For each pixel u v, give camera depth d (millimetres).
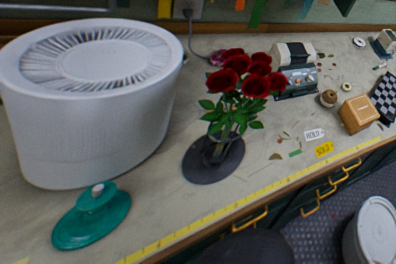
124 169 743
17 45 552
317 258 1559
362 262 1456
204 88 1002
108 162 685
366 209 1609
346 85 1327
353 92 1326
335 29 1614
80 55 593
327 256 1585
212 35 1189
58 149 603
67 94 522
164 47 666
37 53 573
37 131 566
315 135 1059
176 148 842
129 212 723
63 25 605
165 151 827
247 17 1227
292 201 1187
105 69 591
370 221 1580
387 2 1692
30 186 702
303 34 1473
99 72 583
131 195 743
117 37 675
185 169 811
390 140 1222
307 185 1135
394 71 1628
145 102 610
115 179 752
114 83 587
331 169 1009
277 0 1234
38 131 565
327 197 1646
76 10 702
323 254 1582
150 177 778
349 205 1811
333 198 1792
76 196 713
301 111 1108
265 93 629
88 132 588
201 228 749
